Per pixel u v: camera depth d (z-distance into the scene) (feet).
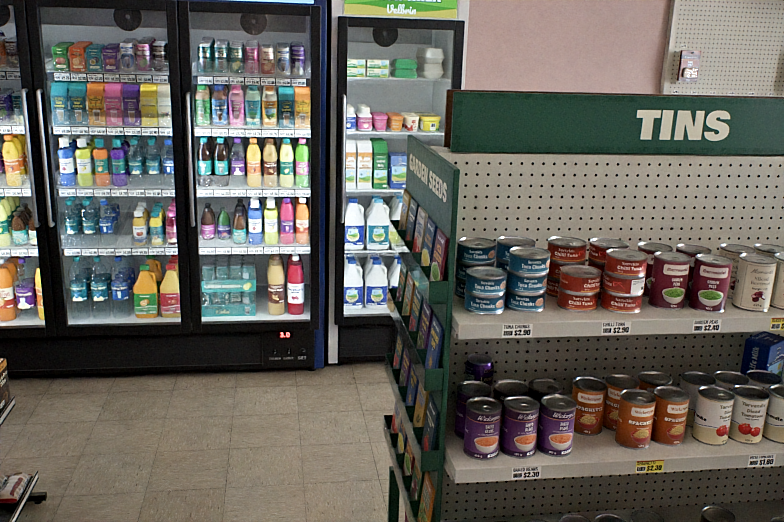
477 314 5.267
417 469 6.143
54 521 9.183
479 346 6.158
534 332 5.175
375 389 12.869
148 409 11.947
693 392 5.840
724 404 5.560
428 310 5.689
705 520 6.109
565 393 6.392
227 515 9.403
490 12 14.241
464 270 5.511
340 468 10.498
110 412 11.816
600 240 5.755
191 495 9.782
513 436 5.363
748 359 6.210
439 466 5.530
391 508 7.535
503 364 6.234
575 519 6.034
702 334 6.424
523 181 5.826
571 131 5.756
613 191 5.954
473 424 5.309
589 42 14.663
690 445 5.645
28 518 9.223
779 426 5.687
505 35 14.398
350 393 12.697
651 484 6.774
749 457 5.558
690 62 14.591
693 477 6.818
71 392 12.418
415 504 6.001
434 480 5.659
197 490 9.892
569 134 5.760
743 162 6.043
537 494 6.631
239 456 10.713
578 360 6.323
